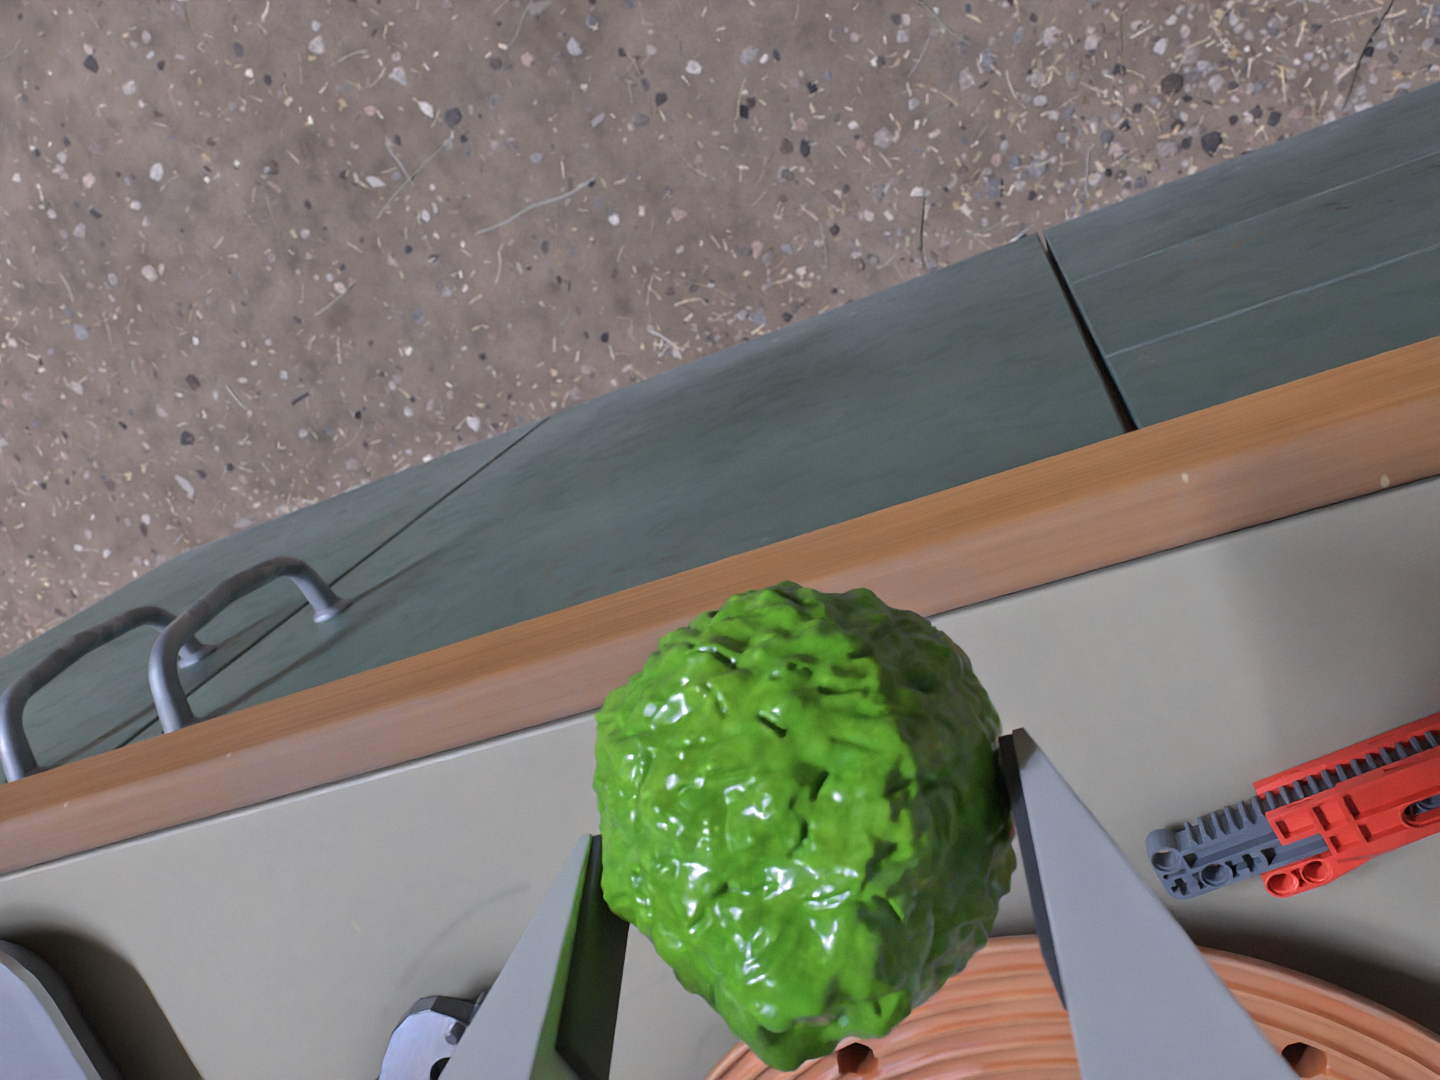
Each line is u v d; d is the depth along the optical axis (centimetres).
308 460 127.7
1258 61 95.6
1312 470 24.2
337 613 60.6
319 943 35.0
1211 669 26.1
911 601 27.1
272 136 115.5
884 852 12.9
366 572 68.6
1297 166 72.8
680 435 70.0
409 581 61.2
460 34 108.1
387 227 116.3
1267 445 24.4
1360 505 24.2
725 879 13.4
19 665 89.8
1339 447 23.9
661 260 111.7
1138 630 26.2
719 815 13.4
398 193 114.8
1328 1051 26.4
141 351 127.3
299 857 33.9
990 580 26.5
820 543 29.8
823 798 13.1
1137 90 98.2
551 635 31.6
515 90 108.9
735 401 73.6
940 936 13.7
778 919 13.2
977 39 99.3
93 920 36.7
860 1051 30.5
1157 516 25.2
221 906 35.3
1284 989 26.3
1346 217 54.5
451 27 108.1
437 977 34.4
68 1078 36.2
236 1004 36.7
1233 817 26.4
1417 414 23.4
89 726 58.9
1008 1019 28.0
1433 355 25.2
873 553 27.5
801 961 13.0
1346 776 25.4
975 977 27.8
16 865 36.6
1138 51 97.1
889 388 59.0
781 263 109.5
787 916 13.2
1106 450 27.8
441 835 32.5
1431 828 24.8
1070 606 26.3
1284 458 24.2
